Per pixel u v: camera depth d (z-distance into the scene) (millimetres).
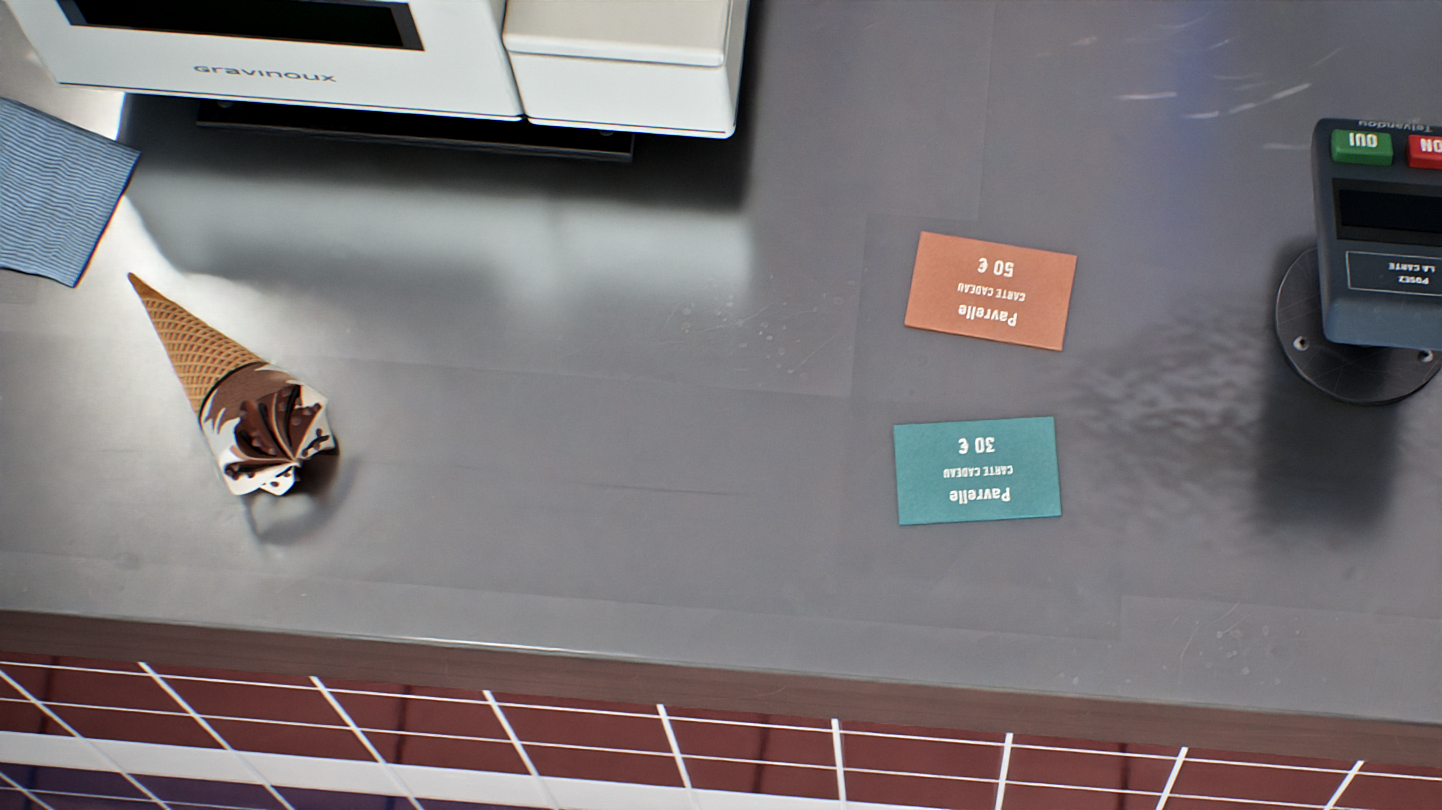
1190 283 1508
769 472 1474
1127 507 1470
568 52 1388
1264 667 1445
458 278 1506
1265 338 1499
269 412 1421
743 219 1518
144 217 1515
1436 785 1637
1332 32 1554
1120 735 1563
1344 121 1439
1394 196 1387
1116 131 1535
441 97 1449
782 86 1542
